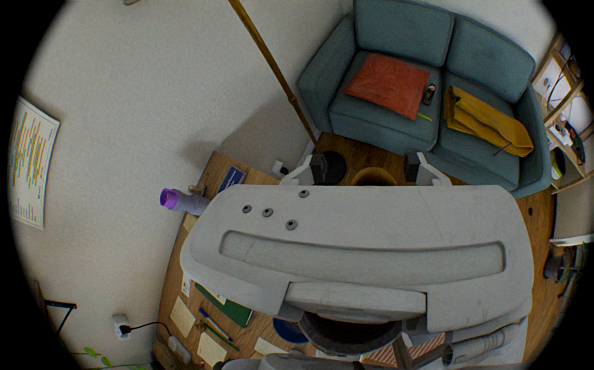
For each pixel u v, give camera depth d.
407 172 0.116
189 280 0.439
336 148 1.238
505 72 0.386
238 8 0.239
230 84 0.512
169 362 0.311
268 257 0.075
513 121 0.435
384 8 0.572
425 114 0.679
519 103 0.428
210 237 0.085
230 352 0.328
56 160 0.105
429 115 0.673
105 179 0.251
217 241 0.084
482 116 0.491
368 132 0.902
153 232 0.421
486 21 0.333
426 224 0.064
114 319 0.223
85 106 0.152
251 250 0.079
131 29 0.165
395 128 0.727
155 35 0.229
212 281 0.056
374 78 0.719
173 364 0.305
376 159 1.127
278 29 0.559
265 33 0.521
